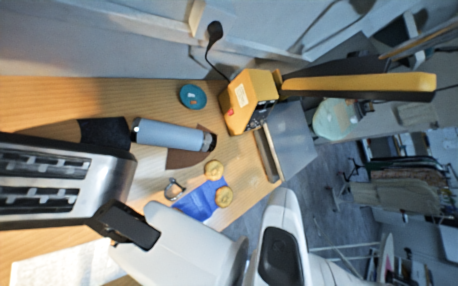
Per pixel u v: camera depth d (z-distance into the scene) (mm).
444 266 3069
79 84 373
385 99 323
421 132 3626
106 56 351
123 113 418
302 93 464
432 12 712
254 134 700
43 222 200
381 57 388
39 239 295
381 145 4457
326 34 588
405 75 298
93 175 237
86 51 322
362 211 3773
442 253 3300
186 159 502
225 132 625
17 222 188
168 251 96
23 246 283
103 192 242
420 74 287
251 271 97
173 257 93
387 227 4362
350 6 465
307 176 2434
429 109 1418
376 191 2425
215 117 608
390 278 1377
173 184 464
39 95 329
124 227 104
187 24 332
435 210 1891
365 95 347
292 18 432
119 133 403
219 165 563
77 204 221
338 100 1370
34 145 207
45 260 294
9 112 301
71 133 349
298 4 387
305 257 71
